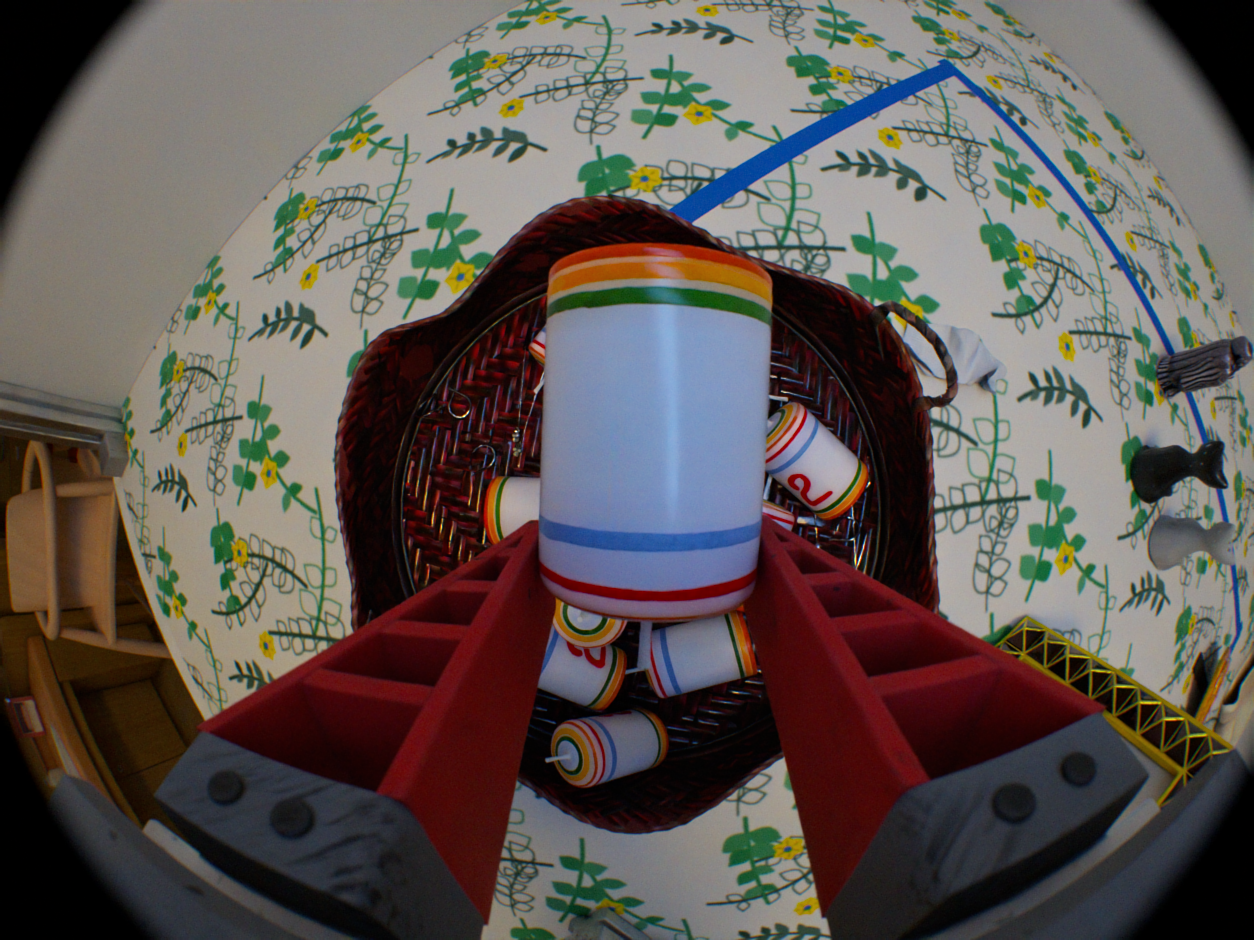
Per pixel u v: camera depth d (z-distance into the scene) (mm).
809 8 334
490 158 340
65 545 422
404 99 357
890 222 311
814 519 296
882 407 274
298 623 324
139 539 350
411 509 317
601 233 277
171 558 342
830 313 266
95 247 207
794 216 317
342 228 347
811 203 317
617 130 333
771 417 273
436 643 60
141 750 828
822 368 303
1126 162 293
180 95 181
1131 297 287
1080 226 297
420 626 62
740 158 324
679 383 72
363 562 269
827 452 254
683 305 71
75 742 465
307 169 360
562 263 78
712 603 77
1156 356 281
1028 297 298
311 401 336
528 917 290
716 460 75
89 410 305
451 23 336
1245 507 247
